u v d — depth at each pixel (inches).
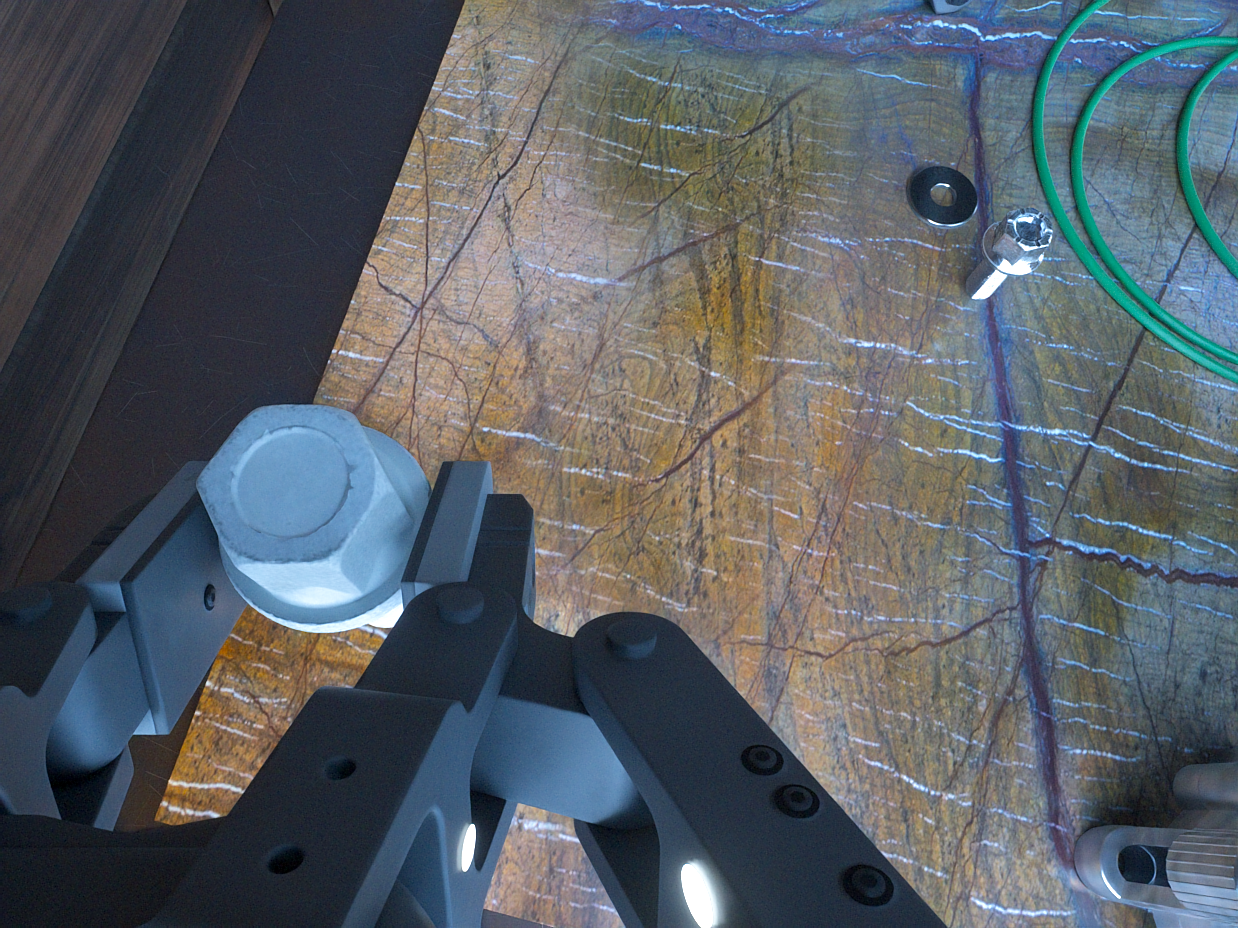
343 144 15.90
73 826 3.05
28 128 18.31
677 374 14.78
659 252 15.45
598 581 13.68
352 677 13.06
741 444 14.47
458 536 4.70
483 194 15.61
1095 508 14.46
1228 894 9.93
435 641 3.83
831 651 13.55
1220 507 14.58
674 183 15.88
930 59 17.01
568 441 14.33
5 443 19.98
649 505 14.08
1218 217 16.28
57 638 3.85
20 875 2.83
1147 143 16.69
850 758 13.09
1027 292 15.60
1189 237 16.12
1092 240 15.88
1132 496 14.56
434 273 15.10
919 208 15.86
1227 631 13.97
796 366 14.94
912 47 17.07
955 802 12.99
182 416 14.24
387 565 5.12
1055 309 15.53
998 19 17.39
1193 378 15.27
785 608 13.71
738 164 16.07
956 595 13.91
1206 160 16.65
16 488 20.73
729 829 2.94
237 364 14.55
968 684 13.51
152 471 13.94
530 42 16.64
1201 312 15.66
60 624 3.94
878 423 14.71
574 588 13.63
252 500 4.63
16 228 18.68
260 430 4.72
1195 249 16.05
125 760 4.39
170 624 4.69
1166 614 14.00
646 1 17.07
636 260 15.38
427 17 16.83
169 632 4.68
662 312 15.11
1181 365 15.33
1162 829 11.83
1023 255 13.86
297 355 14.65
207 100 24.44
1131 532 14.37
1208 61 17.36
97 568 4.42
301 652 13.13
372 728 3.06
